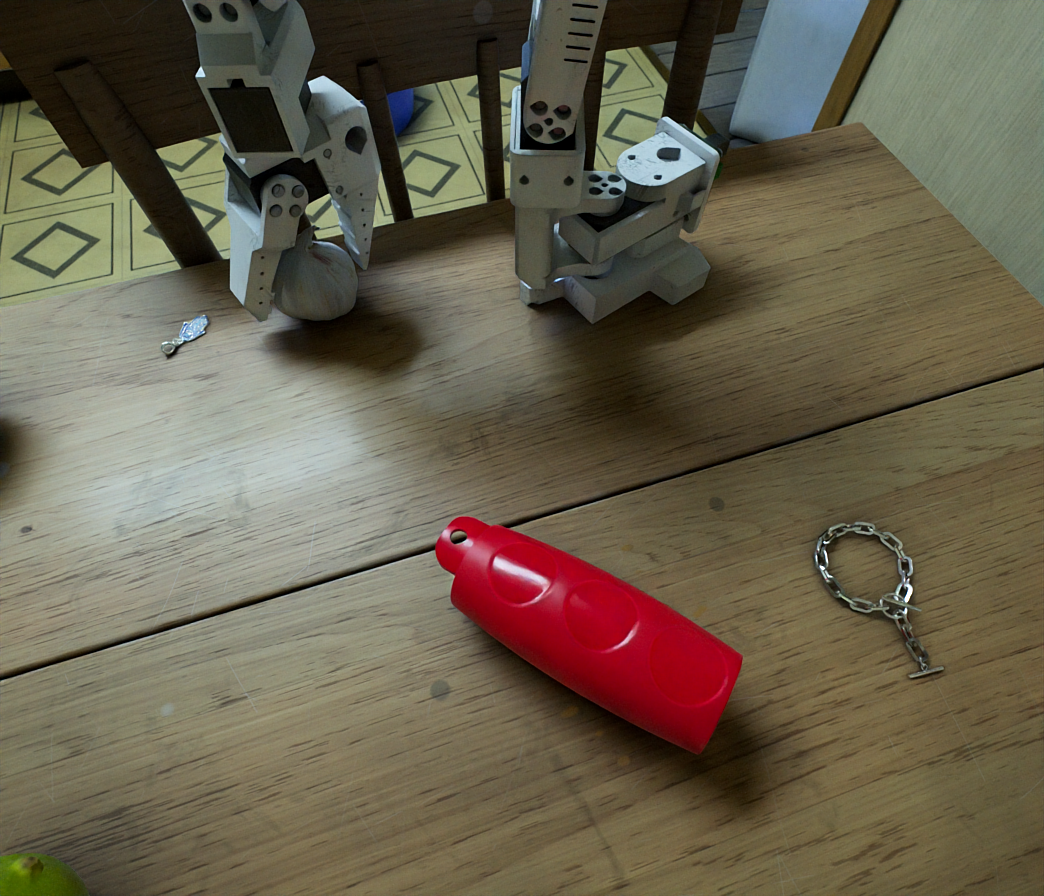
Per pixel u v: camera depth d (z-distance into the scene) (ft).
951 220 1.347
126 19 0.989
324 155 0.961
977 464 1.048
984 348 1.172
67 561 0.965
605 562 0.963
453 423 1.091
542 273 1.108
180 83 1.093
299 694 0.868
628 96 5.756
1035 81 2.756
